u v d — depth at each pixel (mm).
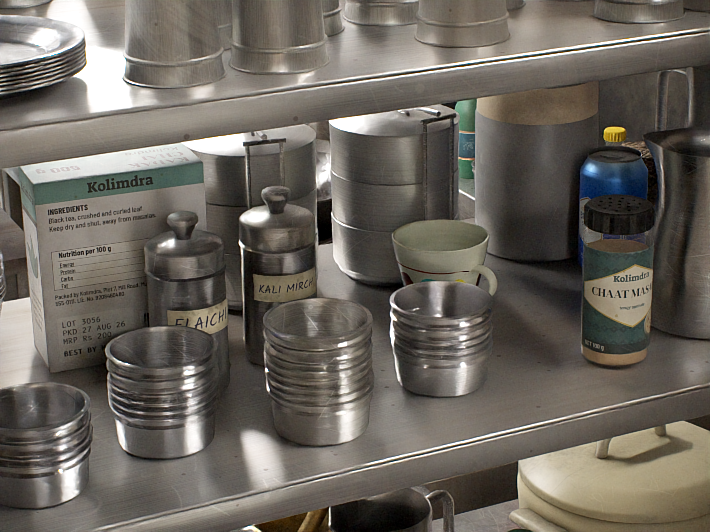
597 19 1408
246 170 1596
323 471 1350
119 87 1236
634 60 1351
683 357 1541
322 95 1244
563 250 1767
